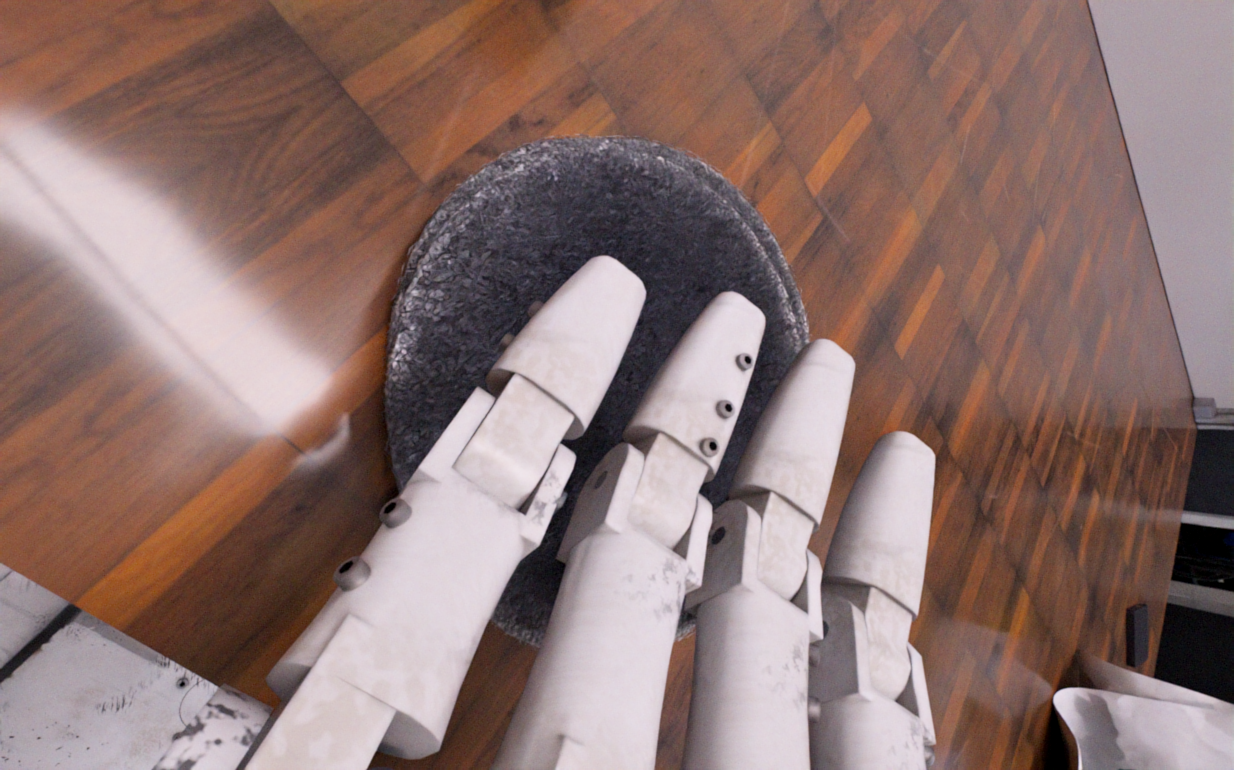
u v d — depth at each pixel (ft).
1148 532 1.850
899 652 0.252
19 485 0.362
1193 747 1.187
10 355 0.361
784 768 0.179
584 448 0.484
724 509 0.266
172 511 0.406
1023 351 1.298
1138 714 1.248
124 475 0.392
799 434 0.272
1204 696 1.225
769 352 0.631
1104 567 1.586
